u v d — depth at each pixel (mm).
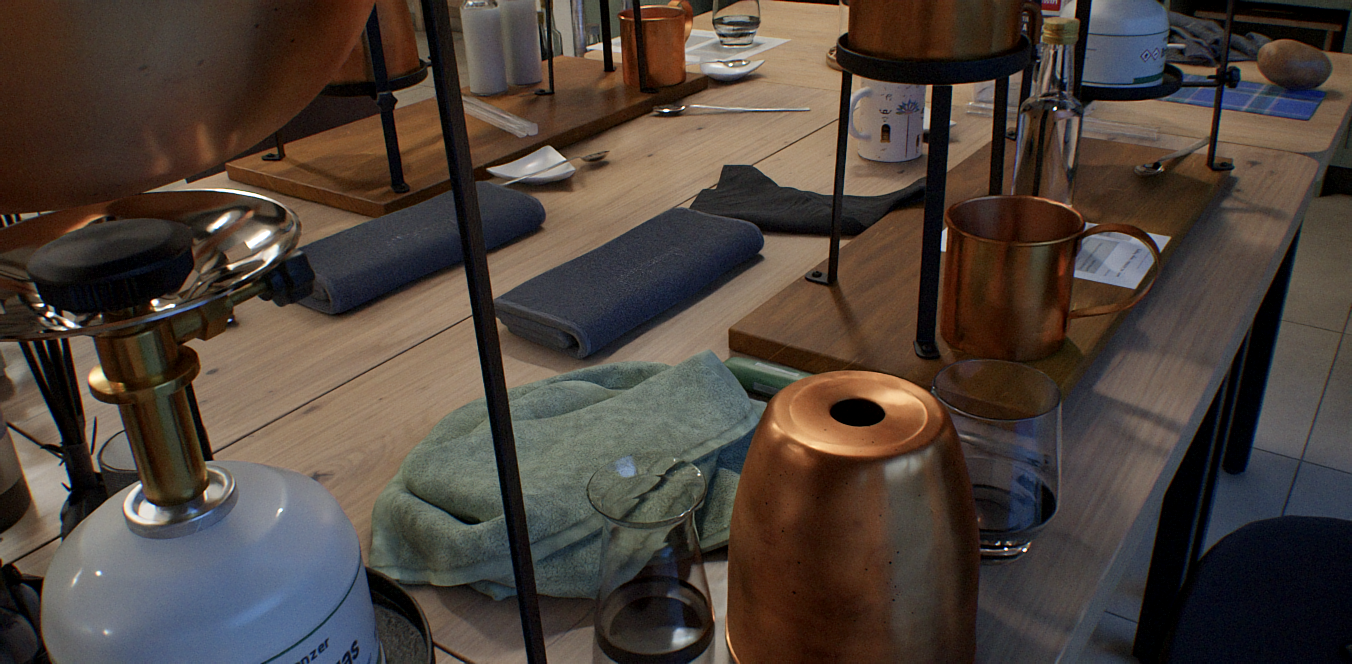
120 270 317
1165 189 1136
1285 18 3257
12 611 571
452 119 300
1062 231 847
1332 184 3210
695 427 742
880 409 601
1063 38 943
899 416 538
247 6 249
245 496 382
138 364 341
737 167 1275
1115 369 849
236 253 1144
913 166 1297
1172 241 1018
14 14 217
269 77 270
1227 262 1016
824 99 1576
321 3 271
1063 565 646
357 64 1237
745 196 1218
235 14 248
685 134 1455
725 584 644
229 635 347
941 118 784
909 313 906
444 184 1267
